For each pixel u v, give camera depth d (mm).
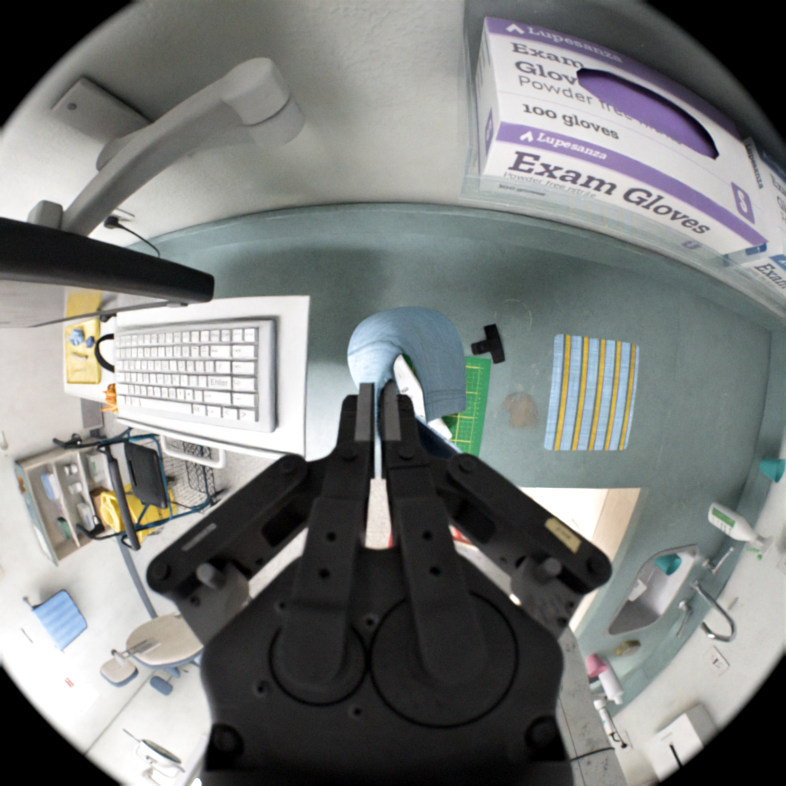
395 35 112
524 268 503
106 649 1321
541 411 540
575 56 78
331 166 320
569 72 82
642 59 65
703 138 84
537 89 90
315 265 550
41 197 180
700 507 511
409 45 122
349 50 128
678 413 493
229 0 56
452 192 372
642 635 594
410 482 79
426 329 241
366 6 83
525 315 517
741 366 438
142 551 1974
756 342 414
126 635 1648
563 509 1004
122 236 436
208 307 348
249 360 334
